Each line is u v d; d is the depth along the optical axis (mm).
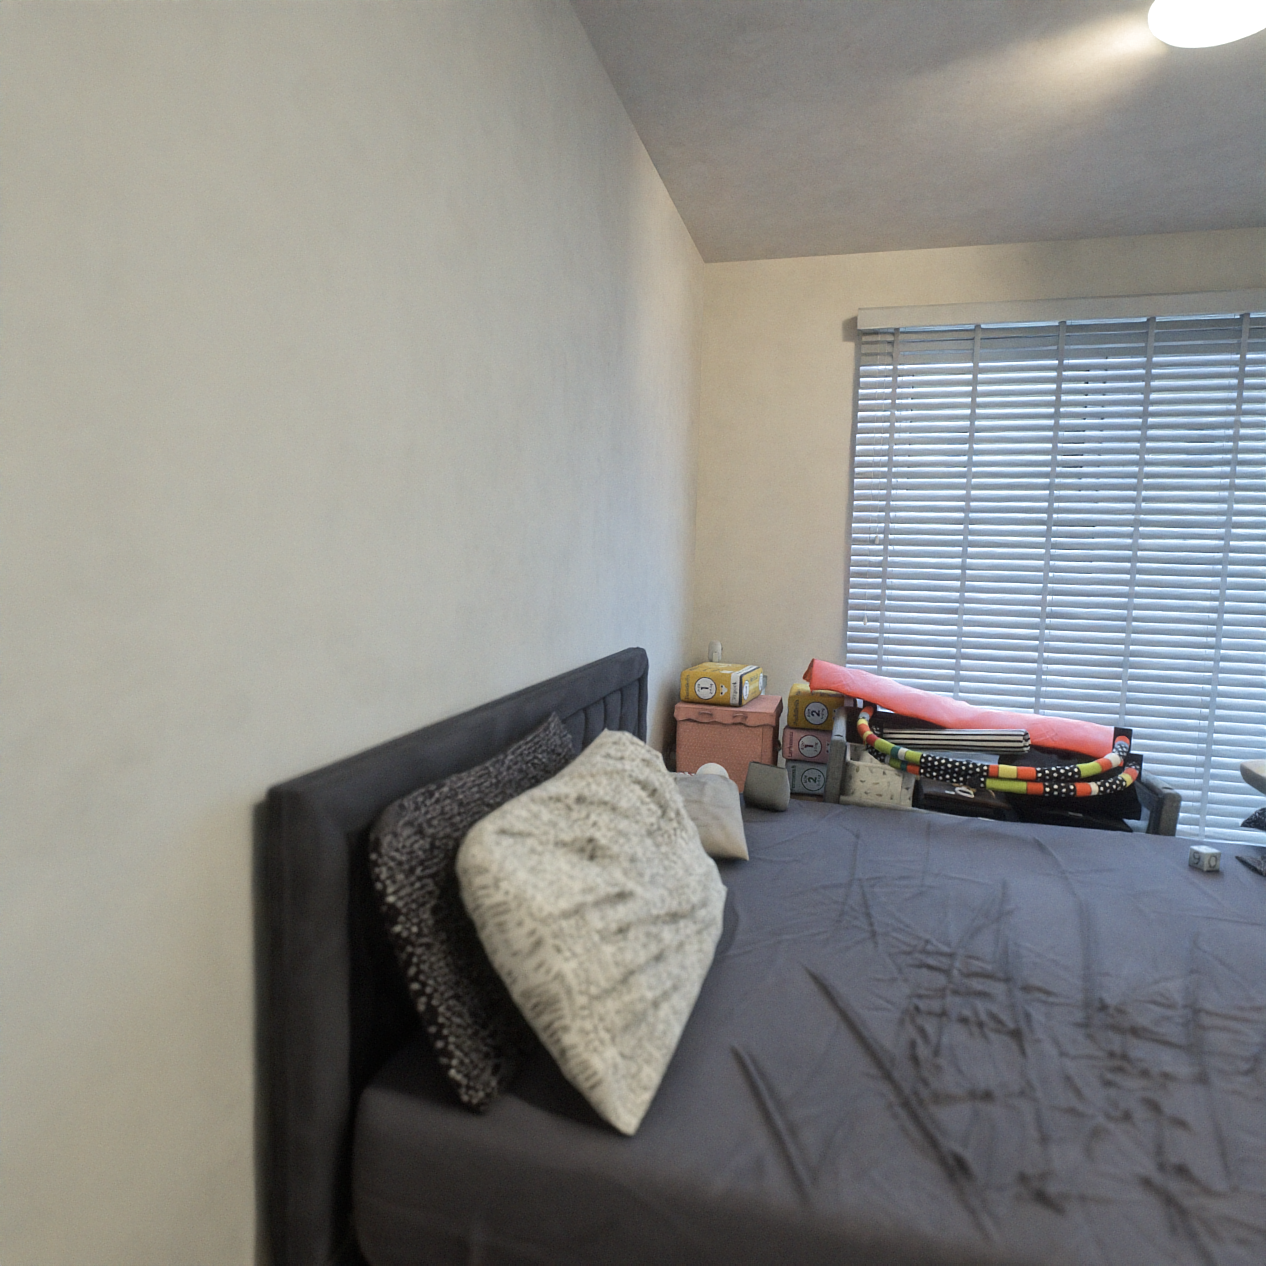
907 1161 926
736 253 3296
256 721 966
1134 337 2995
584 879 1059
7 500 671
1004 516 3158
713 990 1277
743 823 2067
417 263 1259
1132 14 1808
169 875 852
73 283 718
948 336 3144
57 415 709
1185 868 1835
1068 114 2216
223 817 922
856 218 2928
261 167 930
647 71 2069
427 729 1259
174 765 851
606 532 2268
